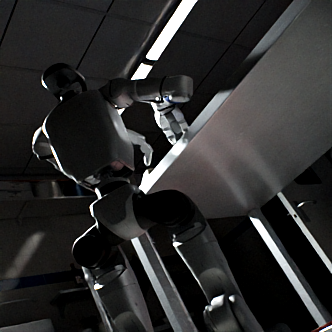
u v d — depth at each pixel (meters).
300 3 0.947
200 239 1.007
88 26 2.973
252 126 1.288
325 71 1.189
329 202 2.996
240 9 3.379
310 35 1.030
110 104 1.264
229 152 1.368
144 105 3.930
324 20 1.002
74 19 2.880
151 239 2.012
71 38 3.003
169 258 4.235
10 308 3.140
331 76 1.223
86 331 2.712
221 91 1.135
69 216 4.016
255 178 1.618
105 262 1.083
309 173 3.228
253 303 4.112
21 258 3.476
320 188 3.076
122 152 1.166
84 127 1.193
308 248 4.974
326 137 1.558
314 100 1.300
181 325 1.287
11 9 2.636
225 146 1.326
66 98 1.288
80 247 1.085
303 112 1.336
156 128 4.299
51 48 3.008
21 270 3.402
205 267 0.981
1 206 3.486
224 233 4.419
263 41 1.029
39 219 3.831
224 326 0.870
